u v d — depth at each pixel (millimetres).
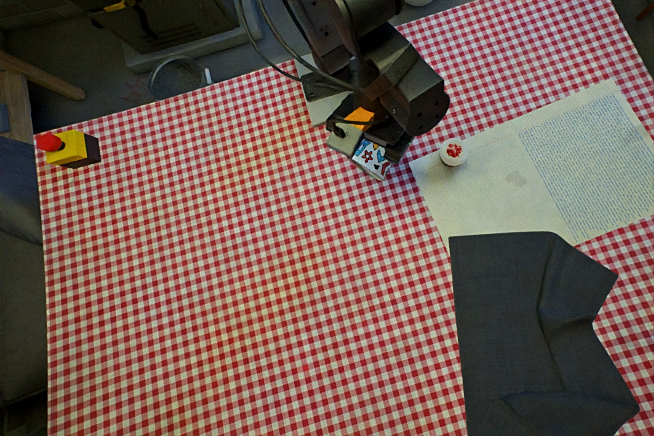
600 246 641
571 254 640
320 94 721
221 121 755
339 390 621
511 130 701
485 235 659
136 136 762
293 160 723
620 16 1652
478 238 659
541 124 699
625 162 670
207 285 680
